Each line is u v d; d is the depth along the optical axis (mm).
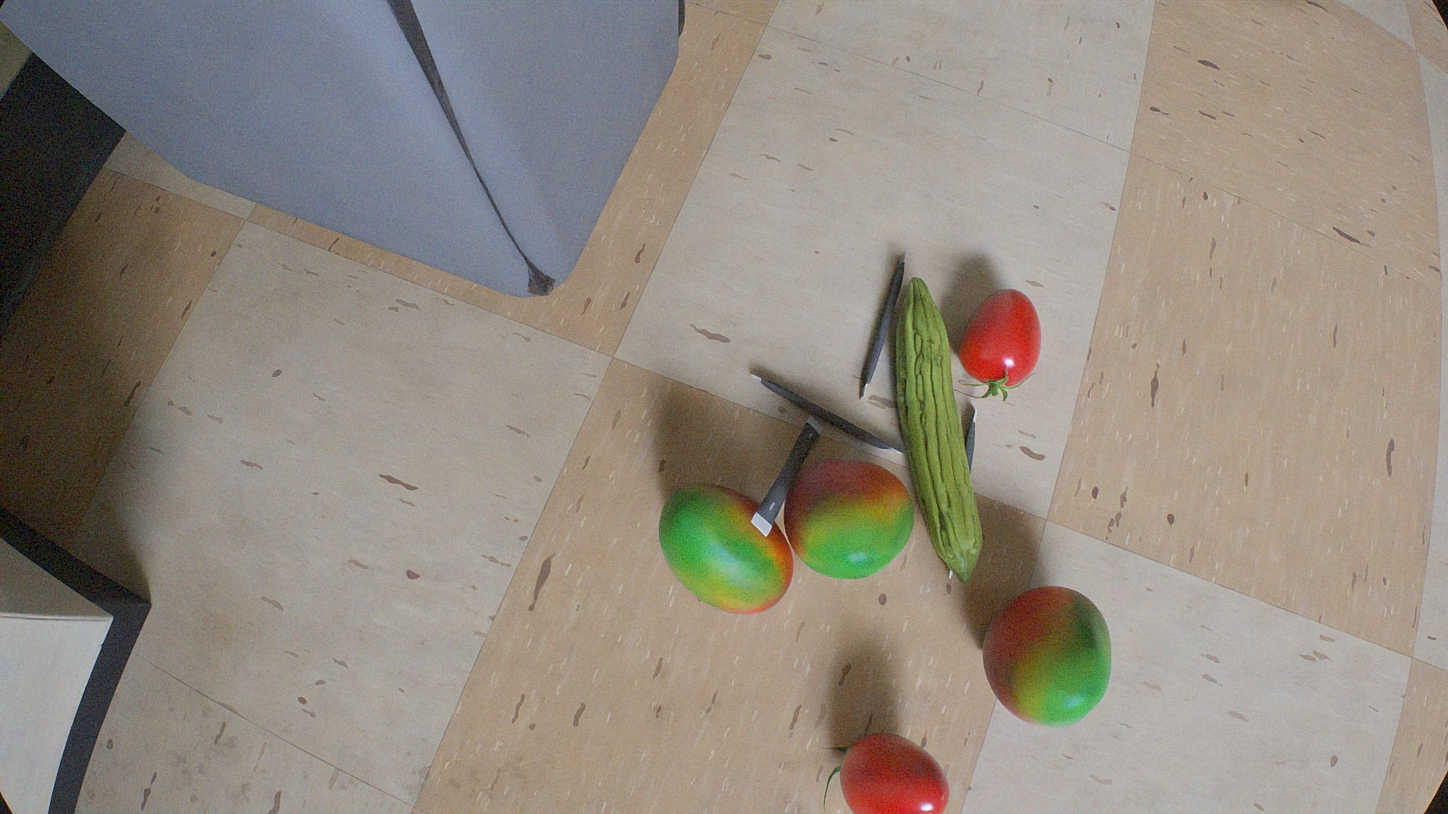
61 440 450
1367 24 576
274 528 437
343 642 418
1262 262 498
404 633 421
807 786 400
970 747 407
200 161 444
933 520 412
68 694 319
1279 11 571
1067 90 536
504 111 307
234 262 488
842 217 501
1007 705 365
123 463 446
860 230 499
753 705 413
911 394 436
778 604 429
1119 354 476
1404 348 481
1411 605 428
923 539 440
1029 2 561
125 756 394
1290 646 422
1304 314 487
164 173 509
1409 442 461
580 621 425
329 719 406
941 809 340
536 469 450
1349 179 522
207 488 443
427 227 400
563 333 475
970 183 511
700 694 414
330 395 461
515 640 421
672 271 488
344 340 472
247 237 493
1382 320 487
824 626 425
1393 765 397
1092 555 438
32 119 440
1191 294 489
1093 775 402
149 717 402
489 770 400
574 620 425
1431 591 430
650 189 506
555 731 407
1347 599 430
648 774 401
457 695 412
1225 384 471
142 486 442
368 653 417
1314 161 526
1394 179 525
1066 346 477
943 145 519
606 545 437
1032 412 464
